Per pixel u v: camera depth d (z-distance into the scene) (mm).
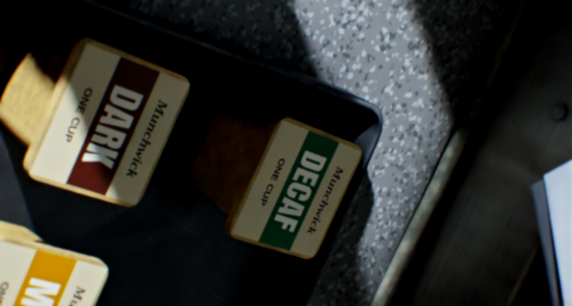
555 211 133
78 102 437
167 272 549
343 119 576
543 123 611
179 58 514
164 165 528
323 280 614
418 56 601
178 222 543
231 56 497
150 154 463
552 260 130
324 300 619
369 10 572
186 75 519
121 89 446
